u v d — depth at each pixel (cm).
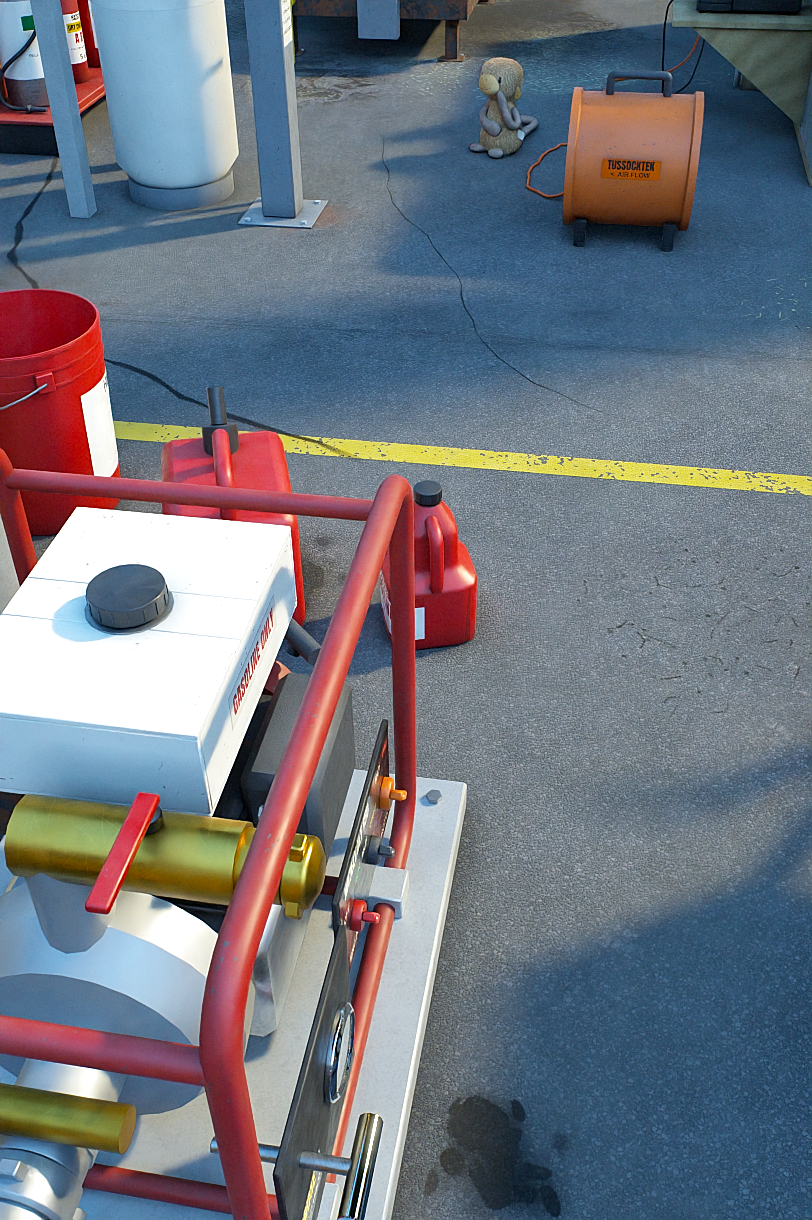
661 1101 133.6
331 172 380.8
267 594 119.4
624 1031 140.5
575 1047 138.9
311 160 390.3
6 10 382.4
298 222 345.3
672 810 167.4
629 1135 130.5
